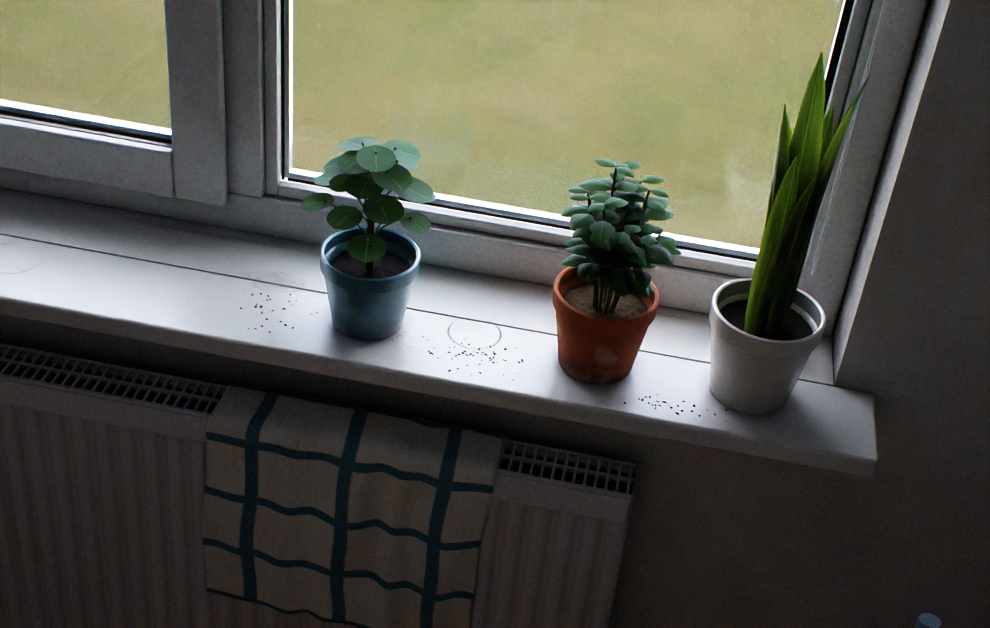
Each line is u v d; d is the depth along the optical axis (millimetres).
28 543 1992
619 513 1747
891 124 1603
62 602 2058
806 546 1852
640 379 1671
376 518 1828
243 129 1771
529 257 1798
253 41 1698
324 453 1782
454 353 1681
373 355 1664
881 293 1613
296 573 1907
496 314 1757
